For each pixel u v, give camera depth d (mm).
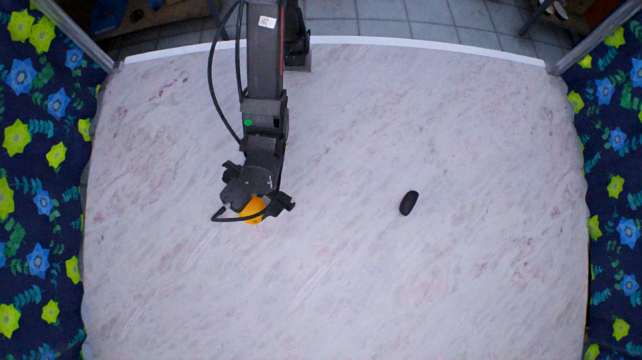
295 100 775
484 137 766
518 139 768
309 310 682
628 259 546
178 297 680
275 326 673
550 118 785
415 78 794
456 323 677
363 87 785
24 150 492
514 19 1744
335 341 669
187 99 775
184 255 700
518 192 740
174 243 704
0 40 350
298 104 773
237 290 687
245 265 699
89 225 706
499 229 721
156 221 713
